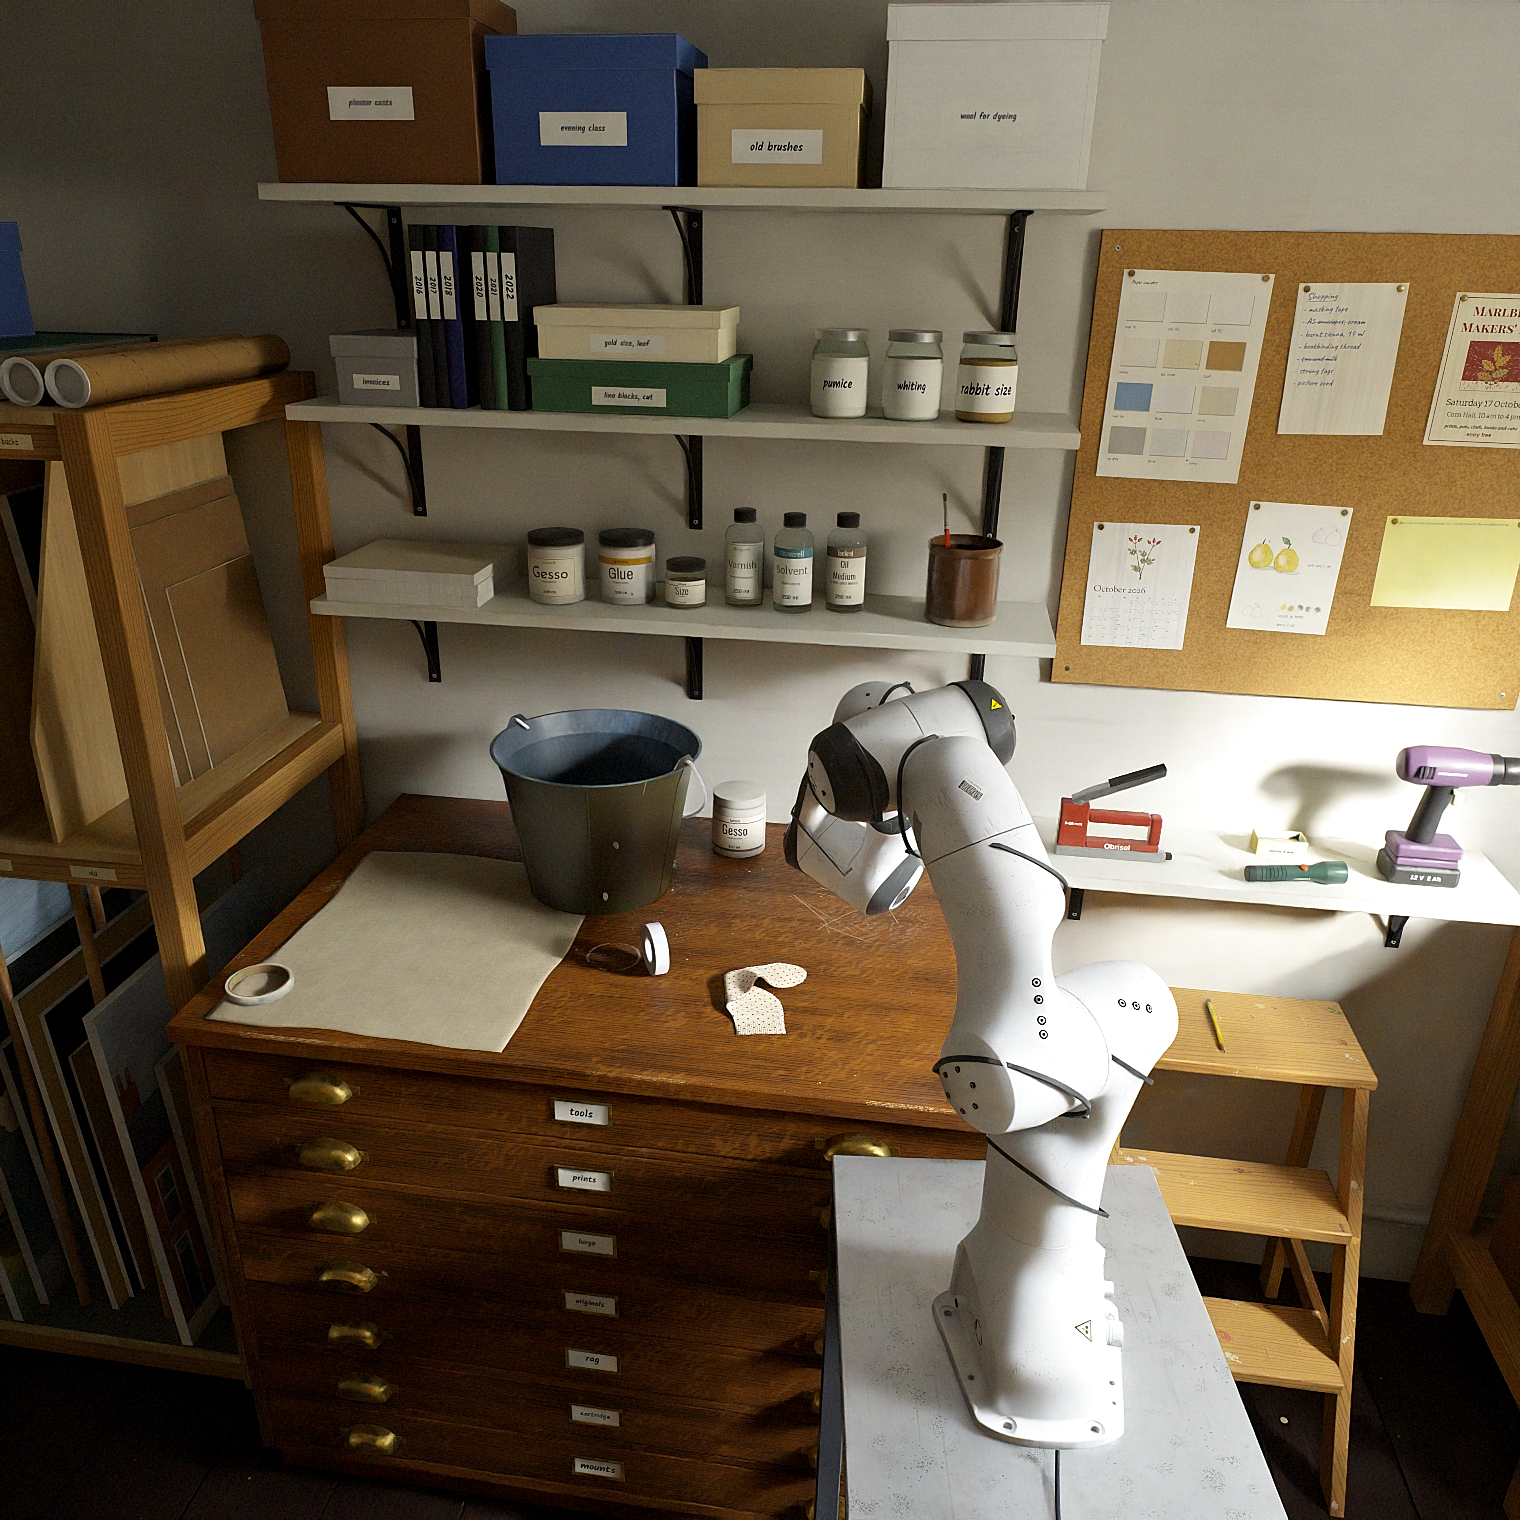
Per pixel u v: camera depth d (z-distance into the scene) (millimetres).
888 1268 1305
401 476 2077
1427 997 2155
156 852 1703
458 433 2034
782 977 1715
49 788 1709
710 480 2000
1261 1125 2305
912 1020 1628
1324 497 1856
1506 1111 2110
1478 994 2138
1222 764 2051
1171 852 2011
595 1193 1607
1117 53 1691
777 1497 1774
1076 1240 1151
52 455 1504
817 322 1883
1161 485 1885
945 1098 1479
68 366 1503
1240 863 1978
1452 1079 2208
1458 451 1804
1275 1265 2293
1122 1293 1279
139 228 1986
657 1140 1558
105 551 1539
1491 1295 2082
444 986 1683
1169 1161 2056
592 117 1628
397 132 1673
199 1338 2105
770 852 2077
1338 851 2024
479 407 1831
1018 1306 1145
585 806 1759
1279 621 1933
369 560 1965
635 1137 1562
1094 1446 1113
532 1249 1662
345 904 1889
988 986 1080
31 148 1963
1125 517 1911
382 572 1913
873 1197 1403
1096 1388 1122
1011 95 1546
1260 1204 1966
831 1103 1478
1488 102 1648
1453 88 1648
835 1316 1527
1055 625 2005
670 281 1893
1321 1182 2015
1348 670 1948
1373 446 1819
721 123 1608
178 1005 1802
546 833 1803
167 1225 2020
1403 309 1744
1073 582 1961
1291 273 1749
